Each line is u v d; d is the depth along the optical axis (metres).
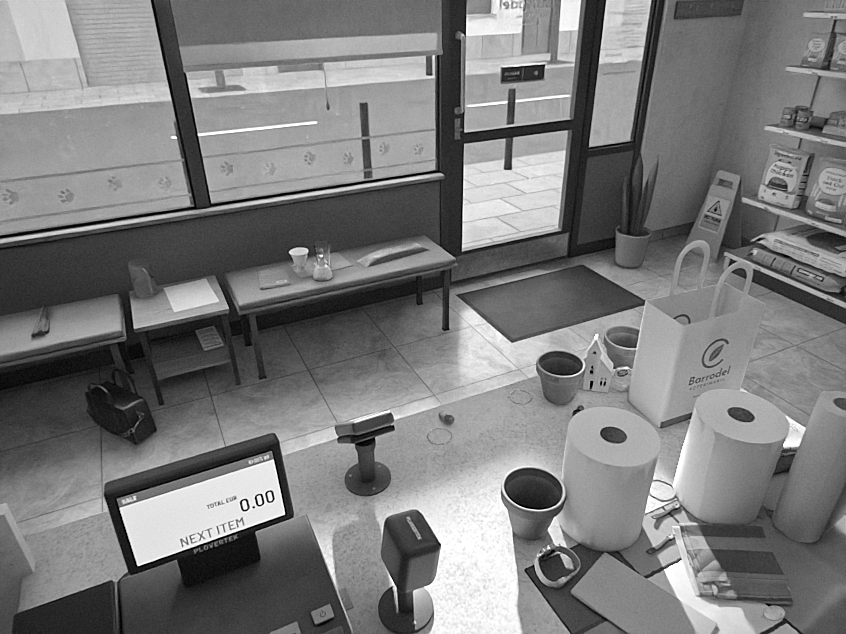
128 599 0.794
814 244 3.633
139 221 2.965
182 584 0.813
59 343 2.601
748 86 4.220
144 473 0.736
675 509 1.147
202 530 0.766
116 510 0.715
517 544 1.084
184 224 3.122
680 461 1.161
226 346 3.122
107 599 0.795
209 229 3.190
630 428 1.046
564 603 0.980
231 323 3.469
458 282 4.084
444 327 3.525
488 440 1.328
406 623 0.946
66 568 1.051
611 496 1.001
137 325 2.732
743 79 4.242
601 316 3.659
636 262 4.221
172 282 3.227
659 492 1.189
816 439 0.993
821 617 0.951
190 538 0.762
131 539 0.730
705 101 4.293
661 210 4.587
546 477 1.110
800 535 1.073
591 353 1.429
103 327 2.710
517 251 4.183
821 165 3.533
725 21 4.054
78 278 3.011
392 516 0.912
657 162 3.965
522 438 1.332
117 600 0.795
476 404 1.440
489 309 3.745
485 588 1.007
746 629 0.936
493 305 3.790
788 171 3.693
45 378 3.144
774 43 3.988
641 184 4.003
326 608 0.782
